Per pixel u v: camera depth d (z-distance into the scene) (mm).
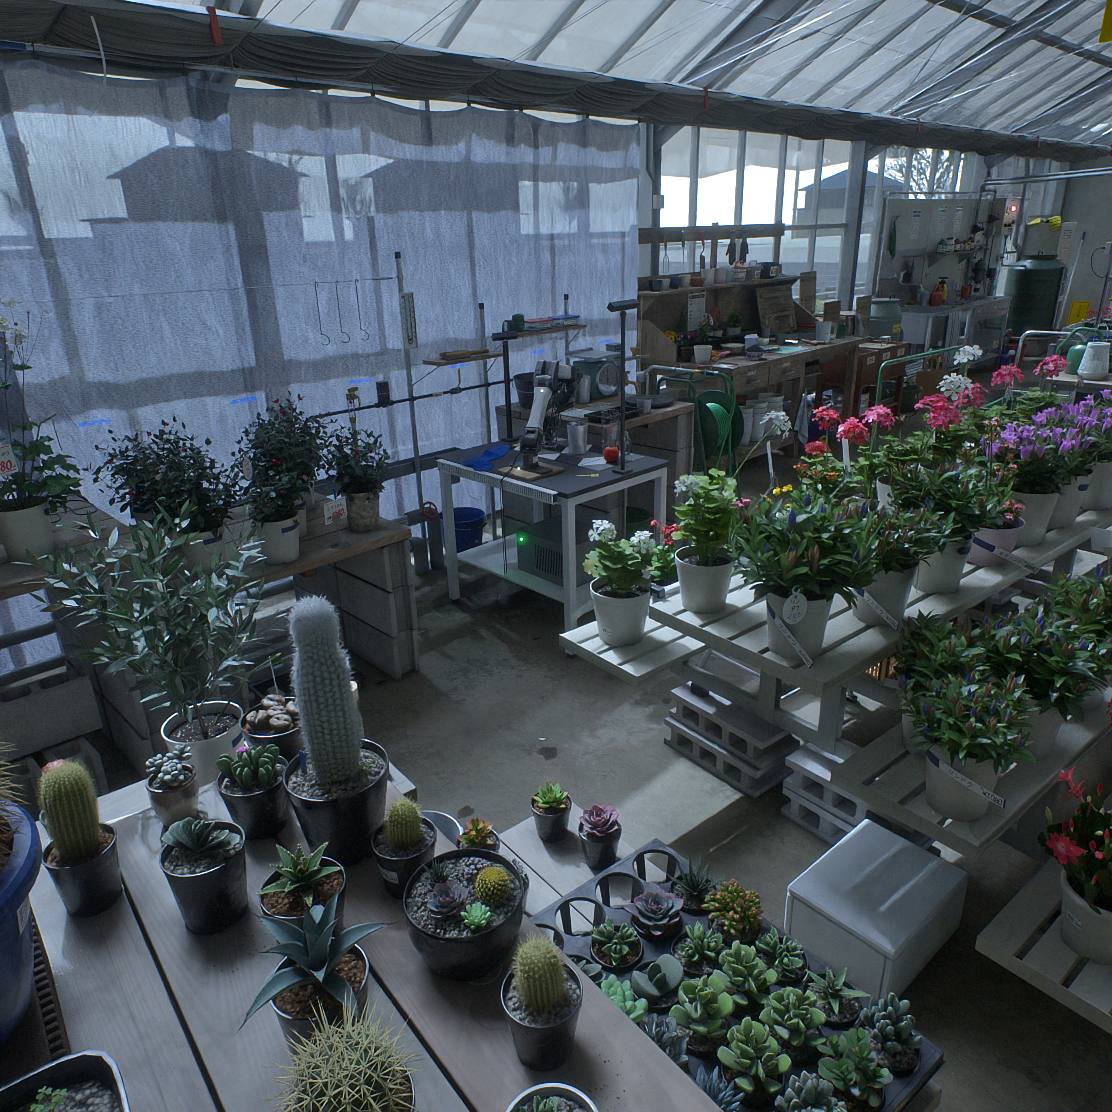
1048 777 1763
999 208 9598
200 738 1605
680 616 2020
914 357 3293
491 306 4428
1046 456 2230
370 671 3328
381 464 2972
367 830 1185
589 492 3198
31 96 2836
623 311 3112
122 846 1251
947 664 1712
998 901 2133
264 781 1220
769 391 7089
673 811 2485
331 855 1183
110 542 1514
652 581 2568
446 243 4150
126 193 3097
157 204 3178
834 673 1747
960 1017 1830
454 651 3468
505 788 2609
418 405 4245
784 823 2424
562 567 3462
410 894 1037
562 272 4752
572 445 3602
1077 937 1601
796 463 6033
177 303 3318
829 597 1724
